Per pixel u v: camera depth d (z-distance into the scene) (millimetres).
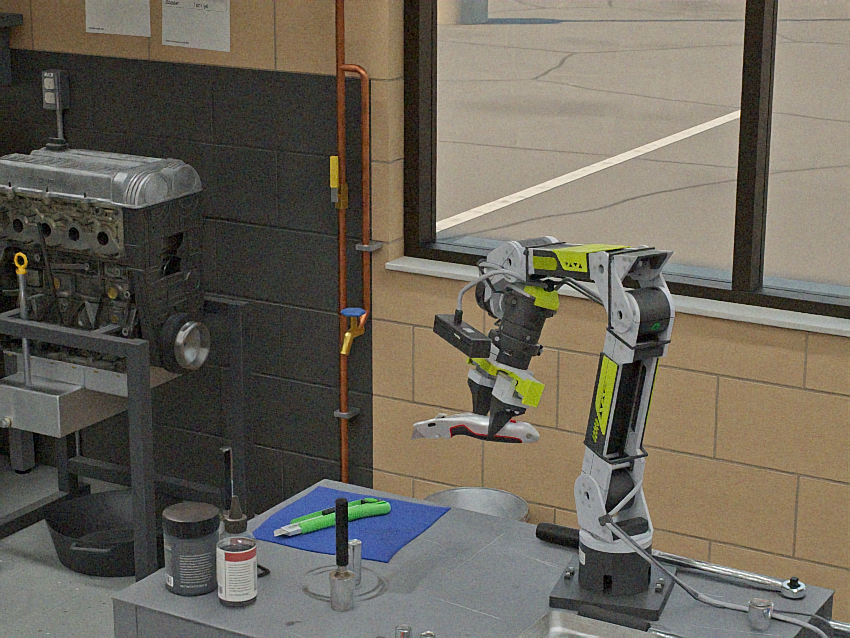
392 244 4494
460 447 4508
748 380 4065
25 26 4924
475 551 2475
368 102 4364
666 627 2244
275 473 4834
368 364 4594
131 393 4195
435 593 2340
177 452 4997
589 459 2301
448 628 2239
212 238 4760
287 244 4639
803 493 4059
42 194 4307
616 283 2190
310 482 4780
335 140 4489
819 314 4016
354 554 2336
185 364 4322
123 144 4842
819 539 4065
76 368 4418
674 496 4229
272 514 2604
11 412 4433
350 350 4613
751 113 3990
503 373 2413
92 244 4295
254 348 4773
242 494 4620
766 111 4023
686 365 4135
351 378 4632
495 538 2520
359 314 4427
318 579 2382
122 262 4302
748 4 3936
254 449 4852
